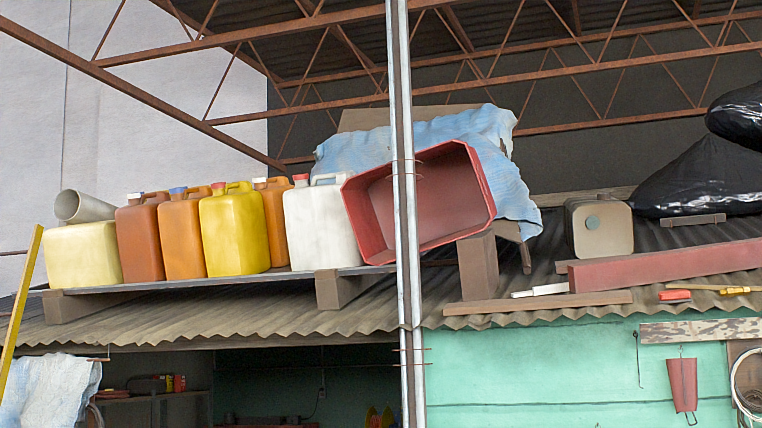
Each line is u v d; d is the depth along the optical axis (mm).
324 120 8061
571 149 7195
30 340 3041
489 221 2682
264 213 3327
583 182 7108
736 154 4166
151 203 3284
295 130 8149
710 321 2295
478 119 3903
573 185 7132
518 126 7394
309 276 2979
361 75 7907
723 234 3596
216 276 3127
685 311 2399
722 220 3988
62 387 2982
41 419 2973
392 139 2669
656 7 6804
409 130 2655
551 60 7403
